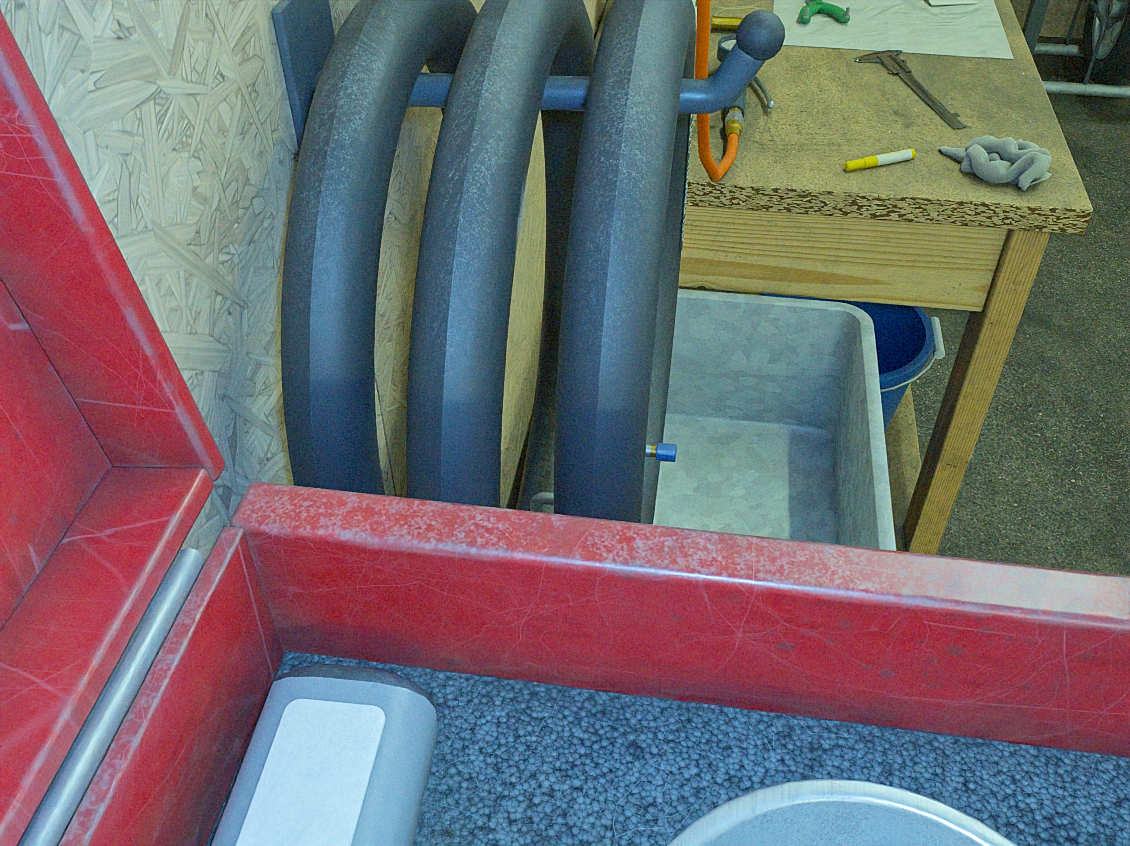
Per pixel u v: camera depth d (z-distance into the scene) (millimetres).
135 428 274
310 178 432
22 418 254
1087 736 286
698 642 283
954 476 1558
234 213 451
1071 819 275
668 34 450
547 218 746
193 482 275
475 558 274
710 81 484
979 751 289
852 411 1285
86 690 231
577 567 270
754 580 265
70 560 259
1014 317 1357
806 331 1342
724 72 478
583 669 300
